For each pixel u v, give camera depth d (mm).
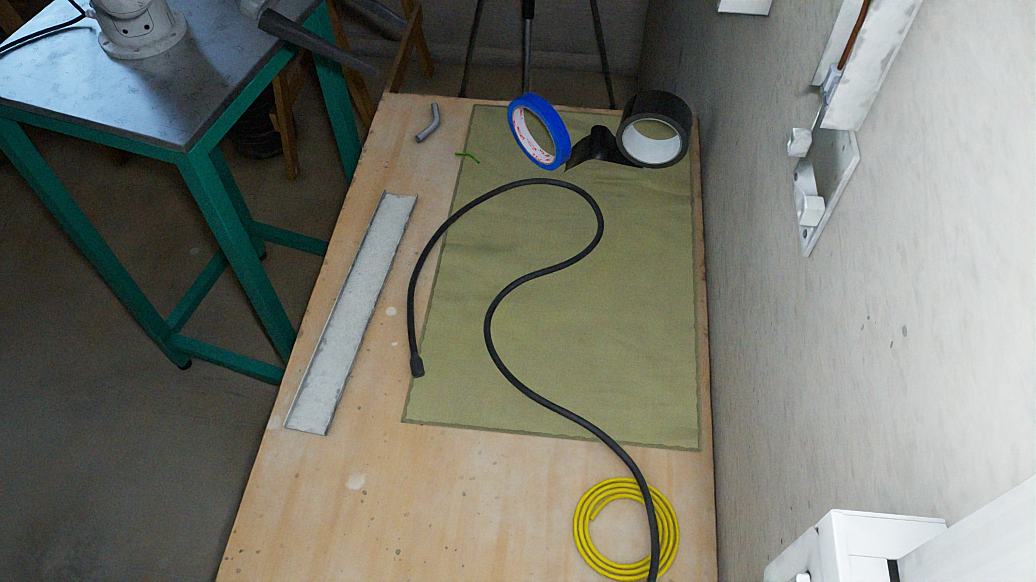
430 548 626
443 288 790
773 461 496
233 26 1035
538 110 819
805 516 422
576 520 639
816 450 415
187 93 947
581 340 752
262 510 644
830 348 409
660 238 835
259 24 734
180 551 1390
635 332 759
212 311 1723
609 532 636
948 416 276
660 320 768
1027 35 244
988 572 202
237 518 639
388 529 636
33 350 1652
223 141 2069
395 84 1880
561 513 646
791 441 462
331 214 1908
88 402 1576
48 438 1523
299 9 1061
